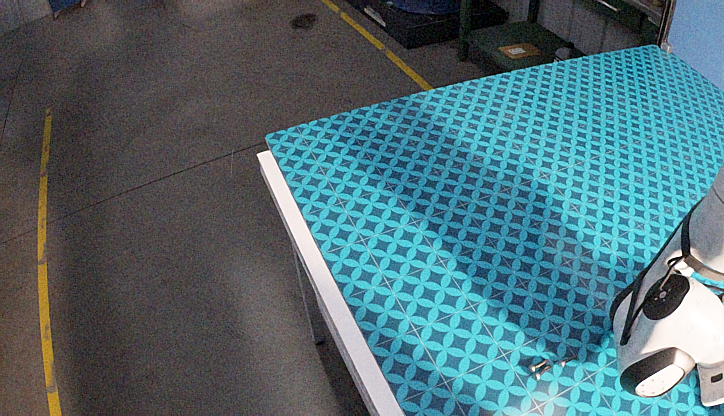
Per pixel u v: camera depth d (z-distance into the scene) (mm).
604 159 1007
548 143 1046
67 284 1891
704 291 519
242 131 2515
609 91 1190
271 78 2849
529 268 826
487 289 802
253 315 1782
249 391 1578
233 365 1645
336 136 1082
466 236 880
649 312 547
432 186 967
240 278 1895
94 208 2193
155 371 1626
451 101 1157
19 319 1765
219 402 1550
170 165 2368
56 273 1932
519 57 2579
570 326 743
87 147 2527
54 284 1891
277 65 2950
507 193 947
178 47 3240
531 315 763
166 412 1520
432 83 2741
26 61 3475
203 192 2225
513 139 1057
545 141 1050
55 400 1525
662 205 909
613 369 683
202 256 1974
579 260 830
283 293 1843
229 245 2008
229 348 1691
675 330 520
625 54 1336
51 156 2504
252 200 2175
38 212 2197
